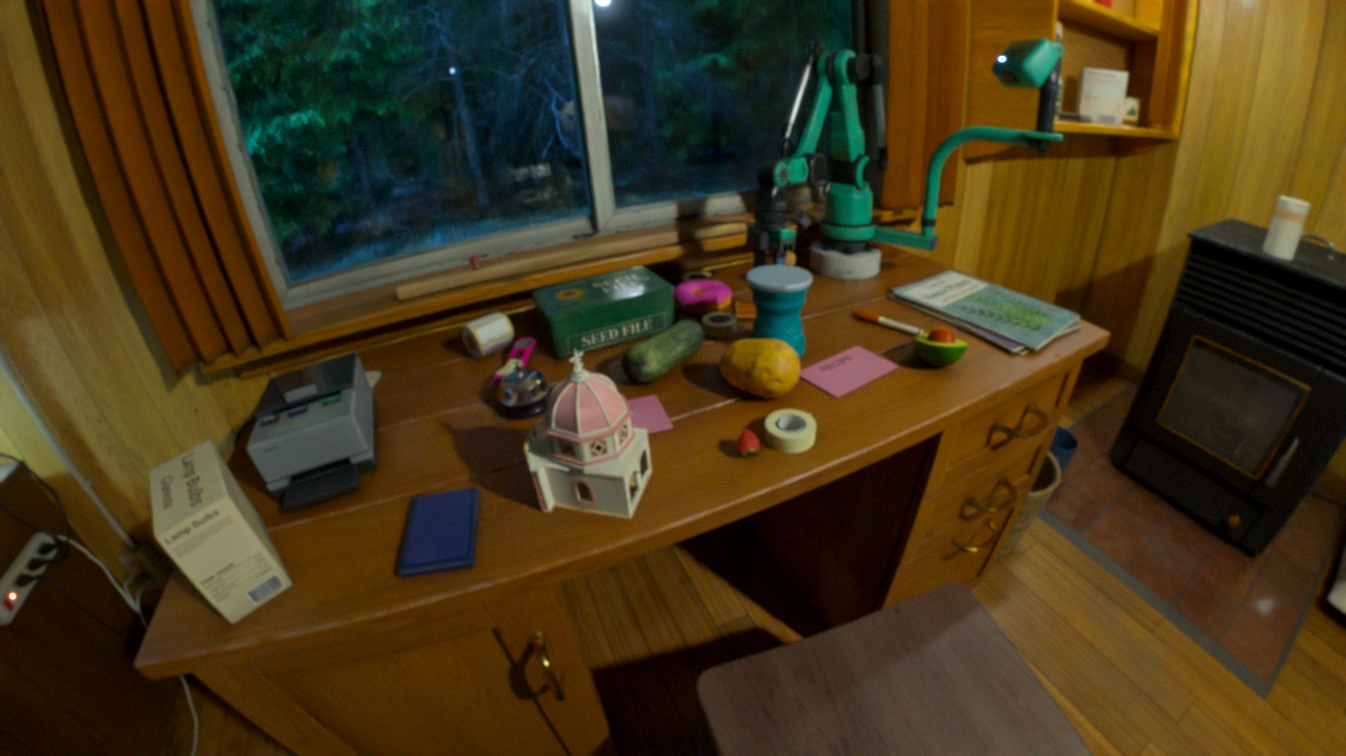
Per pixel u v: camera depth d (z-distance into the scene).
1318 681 0.543
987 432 0.667
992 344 0.661
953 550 0.831
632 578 1.234
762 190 0.745
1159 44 1.041
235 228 0.660
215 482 0.356
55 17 0.398
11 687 0.494
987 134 0.684
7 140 0.479
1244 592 0.789
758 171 0.736
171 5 0.480
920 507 0.668
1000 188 1.309
